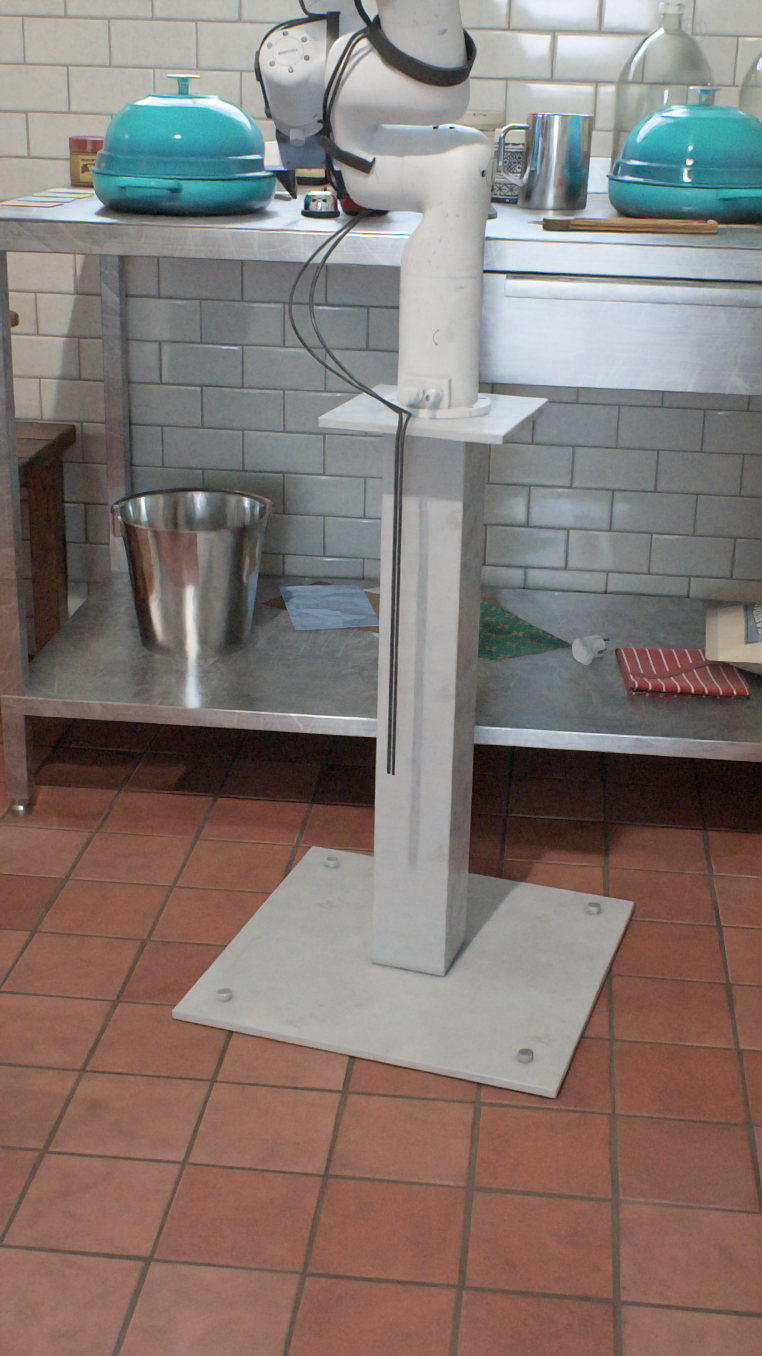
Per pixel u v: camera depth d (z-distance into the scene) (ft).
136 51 9.540
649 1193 5.962
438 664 6.731
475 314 6.350
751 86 9.284
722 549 10.184
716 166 7.879
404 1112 6.367
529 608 9.933
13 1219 5.747
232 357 10.083
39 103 9.692
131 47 9.536
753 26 9.173
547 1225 5.789
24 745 8.511
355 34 5.856
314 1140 6.192
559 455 10.089
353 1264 5.576
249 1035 6.826
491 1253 5.649
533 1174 6.045
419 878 7.077
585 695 8.636
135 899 7.868
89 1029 6.839
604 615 9.849
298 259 7.441
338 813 8.797
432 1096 6.474
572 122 8.390
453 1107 6.404
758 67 9.241
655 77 9.311
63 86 9.647
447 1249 5.657
